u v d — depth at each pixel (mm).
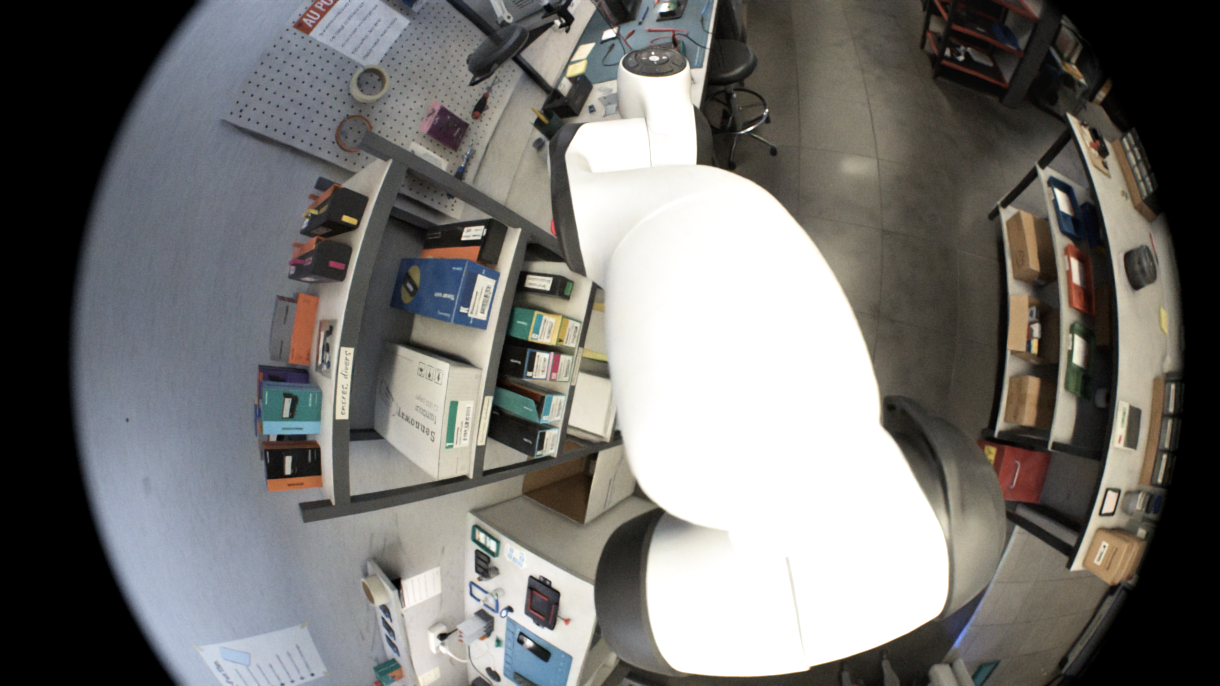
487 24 641
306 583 496
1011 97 666
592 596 857
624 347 112
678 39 749
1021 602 577
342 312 367
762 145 1535
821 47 1365
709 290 94
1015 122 746
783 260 95
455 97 689
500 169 951
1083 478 370
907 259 1197
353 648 582
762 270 92
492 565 1031
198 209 223
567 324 887
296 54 260
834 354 78
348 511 390
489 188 937
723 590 107
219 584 242
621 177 178
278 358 384
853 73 1284
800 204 1441
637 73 258
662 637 113
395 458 810
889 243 1240
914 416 98
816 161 1407
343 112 441
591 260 194
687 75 263
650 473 95
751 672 96
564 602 894
